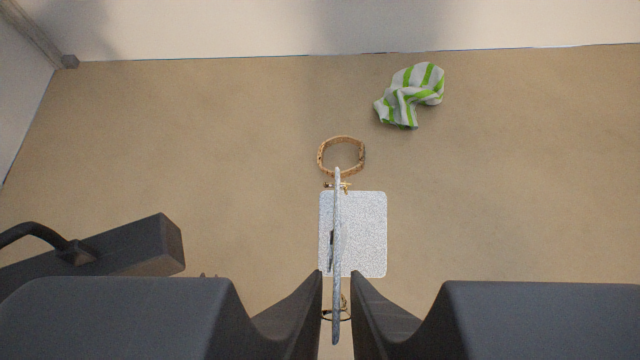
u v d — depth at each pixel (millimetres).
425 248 492
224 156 574
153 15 596
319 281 125
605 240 485
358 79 630
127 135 602
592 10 578
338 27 609
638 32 613
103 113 625
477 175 536
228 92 632
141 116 618
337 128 587
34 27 611
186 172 565
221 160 571
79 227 533
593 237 487
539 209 508
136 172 570
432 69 578
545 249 483
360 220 226
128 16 598
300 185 544
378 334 77
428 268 480
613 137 553
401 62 641
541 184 525
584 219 499
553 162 539
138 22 608
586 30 610
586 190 517
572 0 564
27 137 611
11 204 556
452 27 607
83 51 663
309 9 581
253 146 580
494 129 570
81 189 561
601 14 584
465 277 473
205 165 569
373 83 624
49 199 556
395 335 72
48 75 661
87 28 620
